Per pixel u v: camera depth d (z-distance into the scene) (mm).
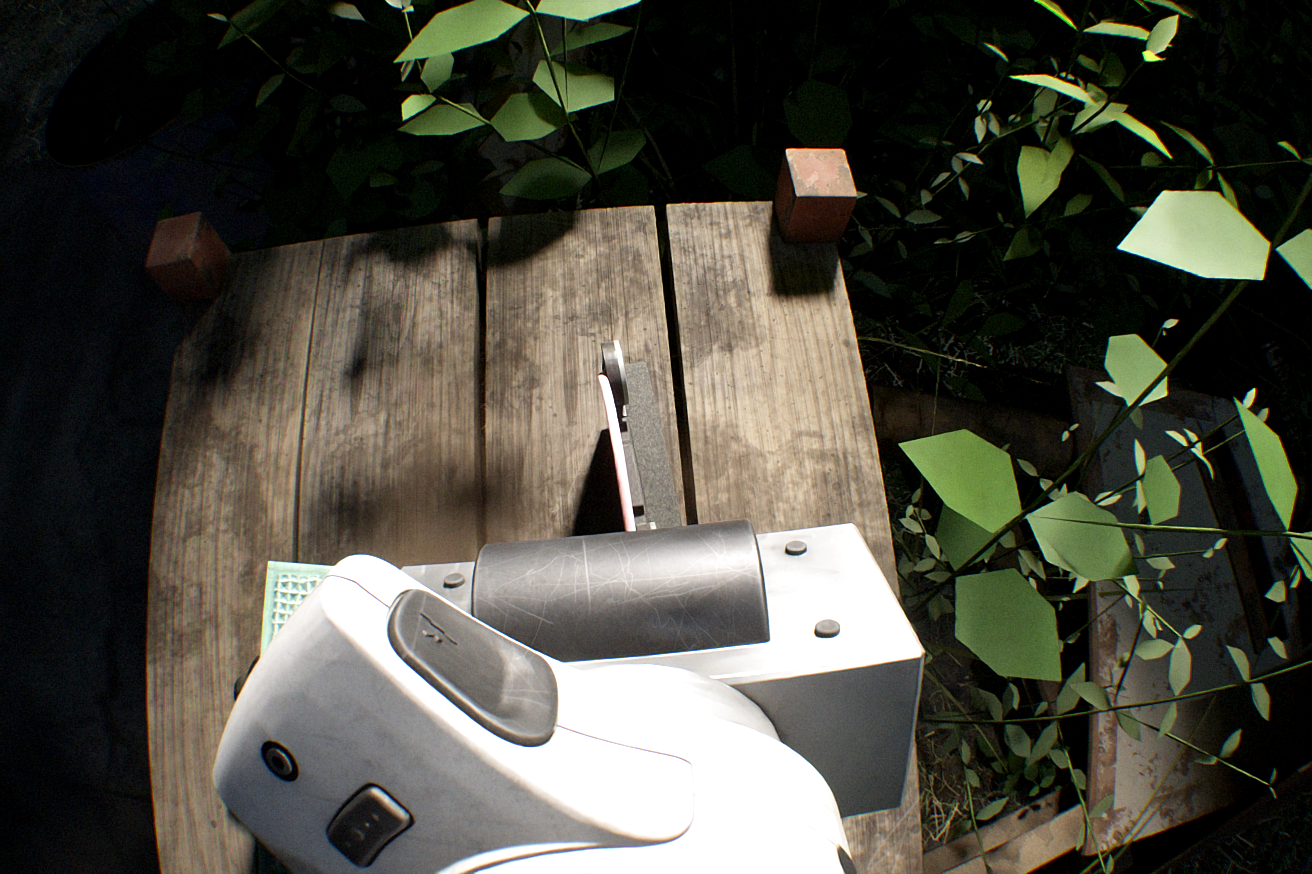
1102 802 433
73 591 918
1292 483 250
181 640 389
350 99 499
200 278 445
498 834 106
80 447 999
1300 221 463
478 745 105
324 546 413
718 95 979
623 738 120
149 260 423
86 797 805
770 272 478
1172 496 320
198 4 401
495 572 185
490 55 594
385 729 107
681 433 846
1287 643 717
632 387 374
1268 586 719
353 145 590
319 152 736
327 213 675
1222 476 799
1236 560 755
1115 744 668
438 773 106
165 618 393
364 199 600
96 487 977
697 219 491
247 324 462
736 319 466
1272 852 782
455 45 318
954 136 716
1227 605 737
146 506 970
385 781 109
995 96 730
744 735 134
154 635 389
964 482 370
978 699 718
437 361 453
